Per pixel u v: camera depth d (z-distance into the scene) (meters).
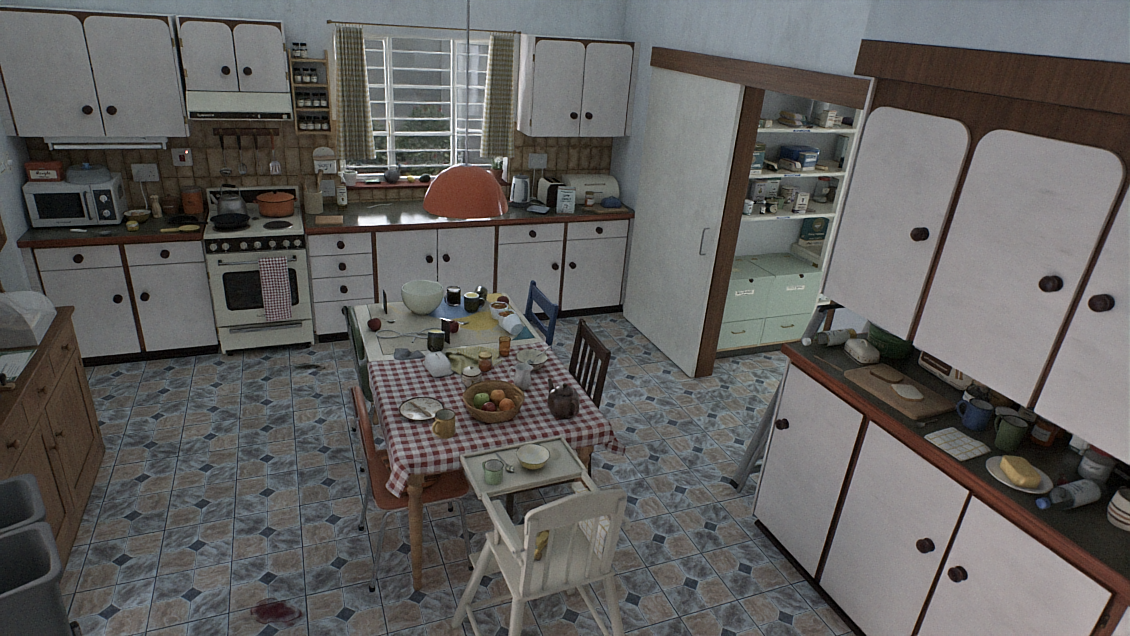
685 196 4.677
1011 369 2.201
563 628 2.831
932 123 2.382
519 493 3.592
